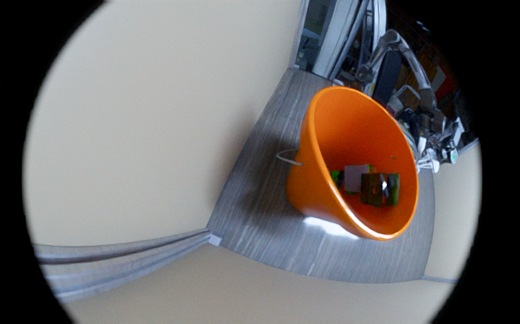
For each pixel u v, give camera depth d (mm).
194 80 113
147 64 55
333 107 210
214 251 288
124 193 85
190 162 181
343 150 317
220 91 171
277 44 271
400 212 133
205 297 115
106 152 58
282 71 504
